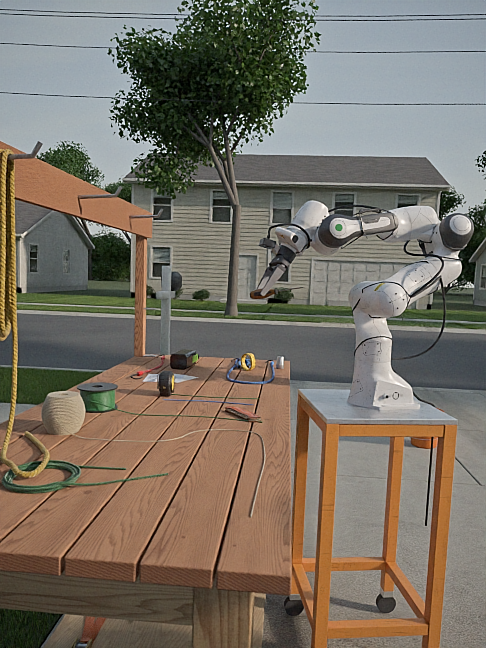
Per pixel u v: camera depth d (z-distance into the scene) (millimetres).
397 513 1889
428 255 1629
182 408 1350
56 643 1385
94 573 626
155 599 683
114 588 687
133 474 892
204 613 673
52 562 630
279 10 14256
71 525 705
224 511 764
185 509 766
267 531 708
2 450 954
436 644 1569
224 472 916
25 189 1115
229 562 628
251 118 15862
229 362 2097
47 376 5889
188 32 16093
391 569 1857
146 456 982
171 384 1461
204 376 1785
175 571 617
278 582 607
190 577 616
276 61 14864
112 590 687
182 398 1455
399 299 1510
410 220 1660
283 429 1191
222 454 1008
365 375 1612
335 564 1888
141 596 684
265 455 1012
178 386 1610
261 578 608
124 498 796
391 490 1877
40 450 994
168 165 16296
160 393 1461
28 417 1212
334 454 1471
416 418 1495
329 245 1584
